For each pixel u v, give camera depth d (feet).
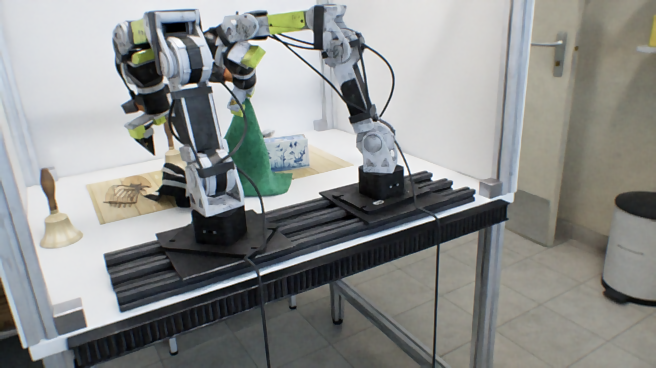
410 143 4.826
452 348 6.311
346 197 3.502
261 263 2.900
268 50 5.420
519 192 8.890
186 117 2.770
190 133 2.789
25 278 2.267
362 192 3.542
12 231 2.185
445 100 4.274
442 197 3.493
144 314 2.554
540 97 8.093
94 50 4.579
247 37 3.301
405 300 7.355
